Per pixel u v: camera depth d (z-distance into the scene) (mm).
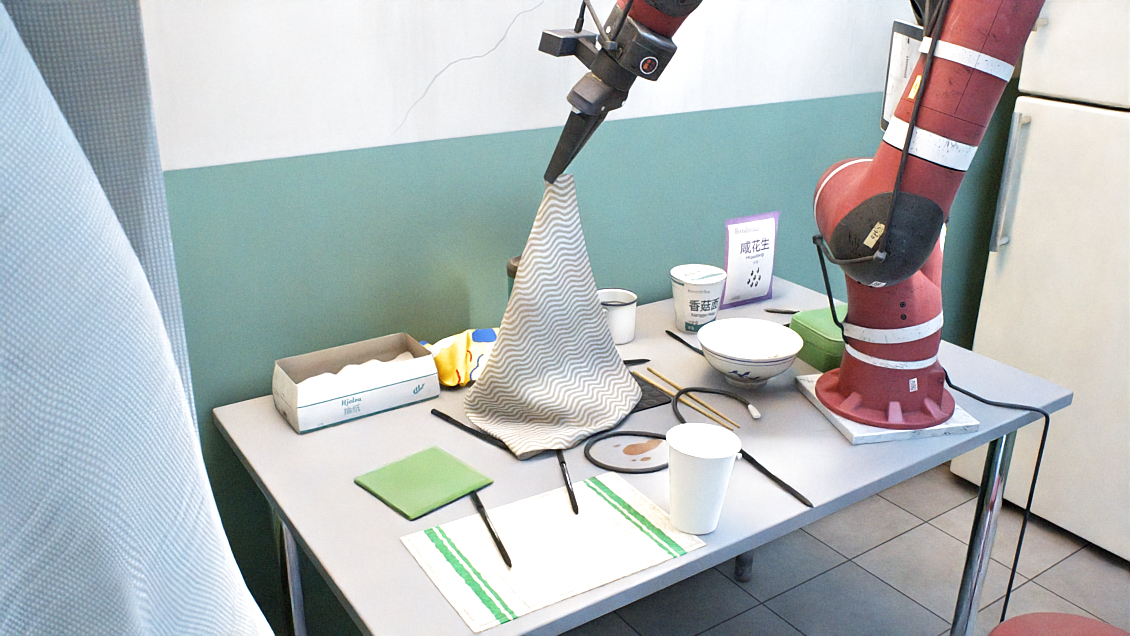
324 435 1396
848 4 1987
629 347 1711
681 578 1125
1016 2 1050
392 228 1559
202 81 1324
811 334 1620
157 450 291
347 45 1423
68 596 271
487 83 1575
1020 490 2482
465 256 1654
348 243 1524
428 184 1570
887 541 2421
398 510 1210
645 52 1152
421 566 1105
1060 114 2197
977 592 1709
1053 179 2243
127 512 280
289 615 1570
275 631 1677
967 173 2413
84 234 259
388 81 1478
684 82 1807
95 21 271
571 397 1408
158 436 290
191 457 311
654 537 1163
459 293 1671
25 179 242
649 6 1147
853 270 1203
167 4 1268
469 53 1539
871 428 1399
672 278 1752
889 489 2653
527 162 1665
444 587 1068
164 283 313
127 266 275
